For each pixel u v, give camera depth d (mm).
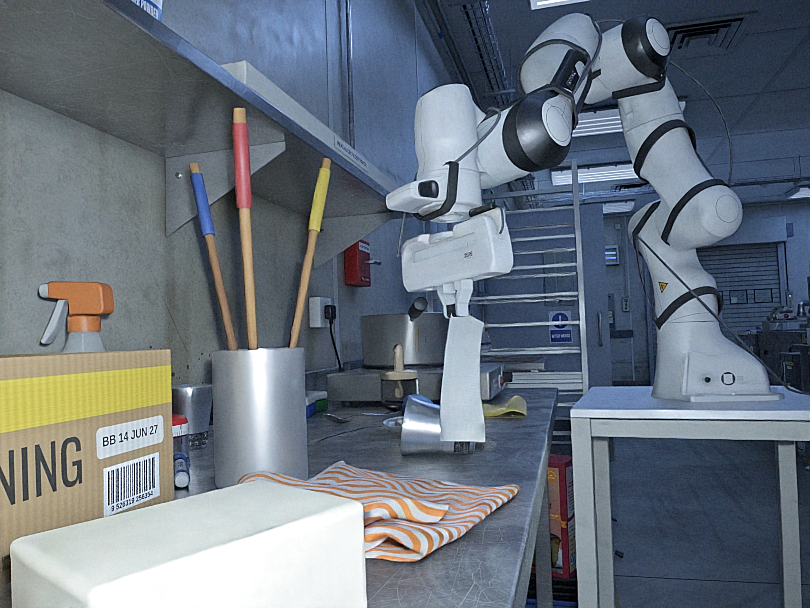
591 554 1003
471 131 810
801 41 4076
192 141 994
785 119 5695
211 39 1242
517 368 3251
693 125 5818
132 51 675
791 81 4776
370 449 850
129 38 645
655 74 1040
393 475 680
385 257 2378
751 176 7940
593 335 4763
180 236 1114
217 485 651
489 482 639
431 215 810
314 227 746
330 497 355
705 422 943
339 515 331
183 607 256
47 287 712
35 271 800
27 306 785
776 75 4648
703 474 4137
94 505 479
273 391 640
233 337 711
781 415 900
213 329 1205
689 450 4946
